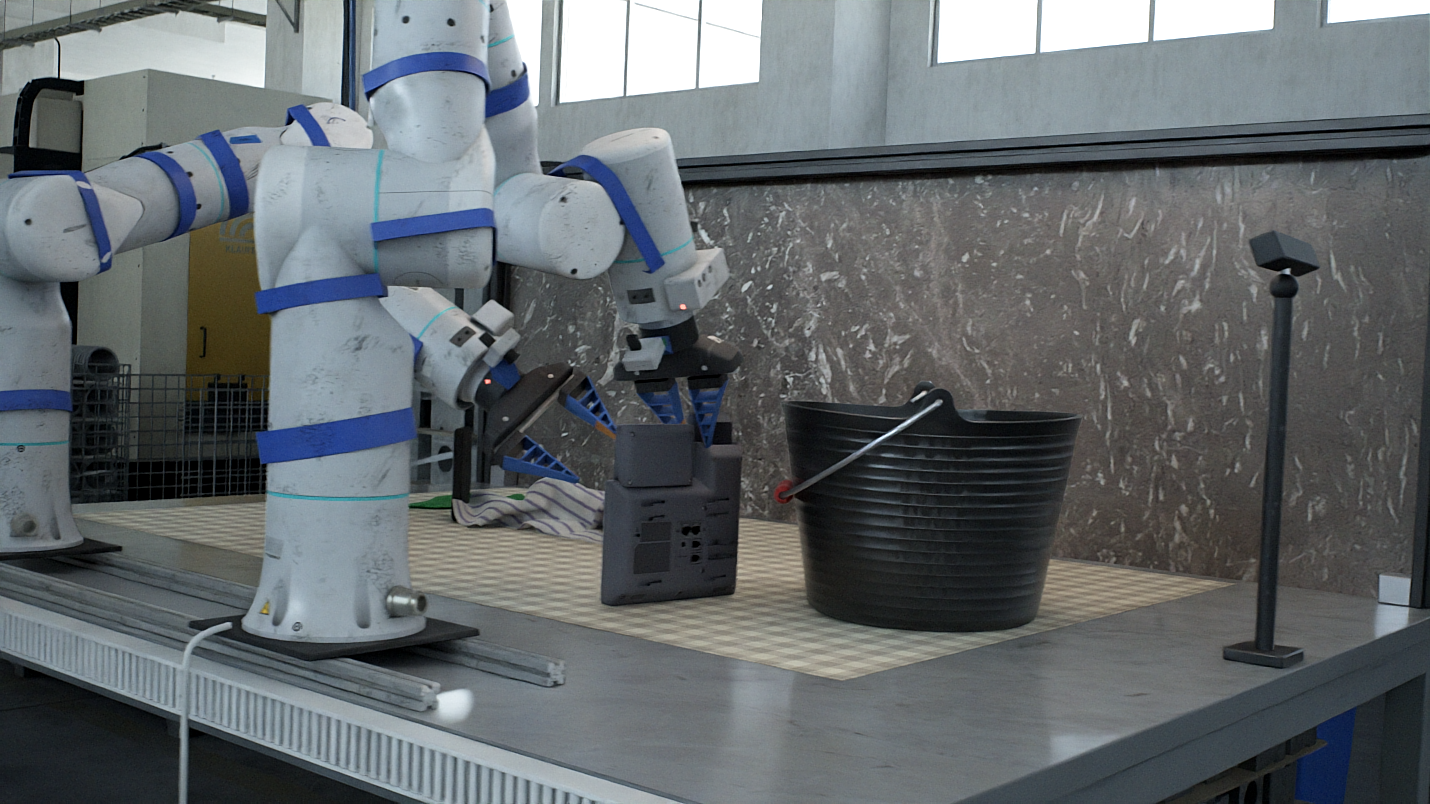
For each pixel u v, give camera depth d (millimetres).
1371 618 1790
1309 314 2005
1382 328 1945
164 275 7443
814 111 12780
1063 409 2237
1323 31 10792
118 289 7509
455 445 2351
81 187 1691
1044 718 1235
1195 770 1322
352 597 1308
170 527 2162
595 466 2858
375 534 1322
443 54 1350
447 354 1740
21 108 7523
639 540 1669
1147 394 2152
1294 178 2016
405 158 1327
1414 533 1884
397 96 1342
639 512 1666
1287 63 10964
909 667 1415
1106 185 2191
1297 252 1479
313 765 1258
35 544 1725
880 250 2443
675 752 1089
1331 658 1550
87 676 1423
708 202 2676
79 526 2138
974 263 2332
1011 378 2292
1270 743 1458
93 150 7680
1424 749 1872
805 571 1686
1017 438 1552
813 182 2528
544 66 16136
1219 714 1330
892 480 1555
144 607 1445
